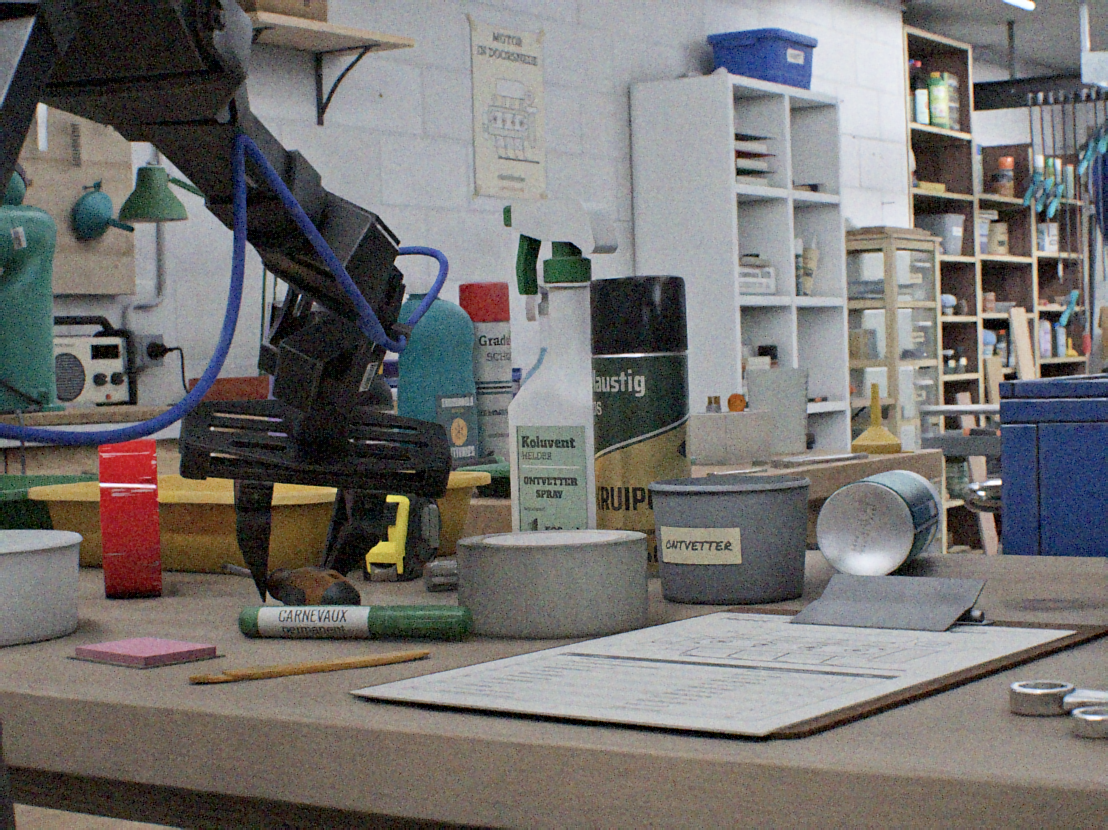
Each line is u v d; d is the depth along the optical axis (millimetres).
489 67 5922
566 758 794
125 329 4464
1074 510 1441
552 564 1081
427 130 5679
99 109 863
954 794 707
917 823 715
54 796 1025
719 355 6434
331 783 859
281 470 1146
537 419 1480
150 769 917
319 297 1055
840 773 730
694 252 6462
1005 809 696
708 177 6420
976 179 9016
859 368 7905
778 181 6718
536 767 802
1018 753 735
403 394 2497
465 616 1078
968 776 704
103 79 847
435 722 842
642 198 6554
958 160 9020
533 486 1486
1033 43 9765
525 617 1084
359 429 1171
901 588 1084
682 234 6482
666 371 1357
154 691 942
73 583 1154
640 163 6551
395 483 1162
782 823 744
